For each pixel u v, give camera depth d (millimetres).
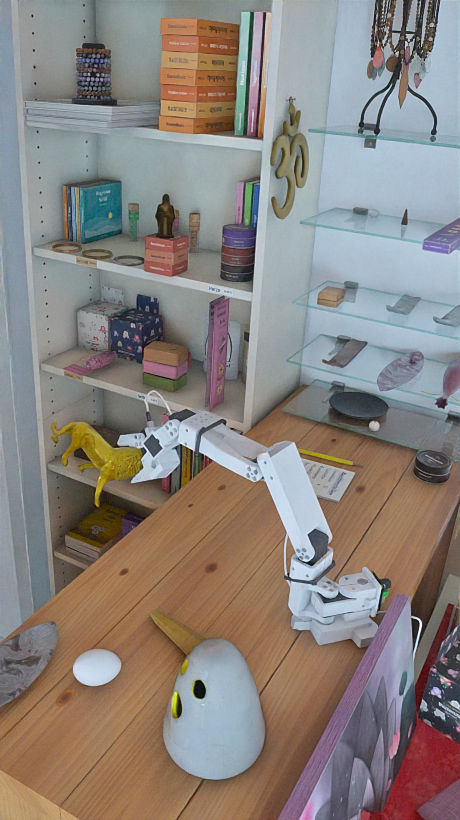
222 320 1442
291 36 1170
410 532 1134
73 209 1595
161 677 842
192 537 1094
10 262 1800
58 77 1503
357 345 1515
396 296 1473
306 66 1249
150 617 932
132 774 722
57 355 1740
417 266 1429
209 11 1422
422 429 1462
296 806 651
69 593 965
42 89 1472
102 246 1605
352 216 1430
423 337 1477
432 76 1284
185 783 717
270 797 707
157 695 817
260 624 931
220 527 1121
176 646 888
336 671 864
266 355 1428
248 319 1647
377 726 833
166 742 734
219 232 1600
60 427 1831
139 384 1612
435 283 1424
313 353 1618
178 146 1571
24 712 784
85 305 1792
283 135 1204
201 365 1730
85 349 1784
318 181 1435
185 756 711
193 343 1749
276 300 1401
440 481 1268
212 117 1297
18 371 1932
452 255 1387
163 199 1372
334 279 1527
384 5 1278
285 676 853
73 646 878
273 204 1220
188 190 1599
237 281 1392
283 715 800
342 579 907
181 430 930
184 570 1022
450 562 1642
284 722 792
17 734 757
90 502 2045
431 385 1370
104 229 1665
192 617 936
